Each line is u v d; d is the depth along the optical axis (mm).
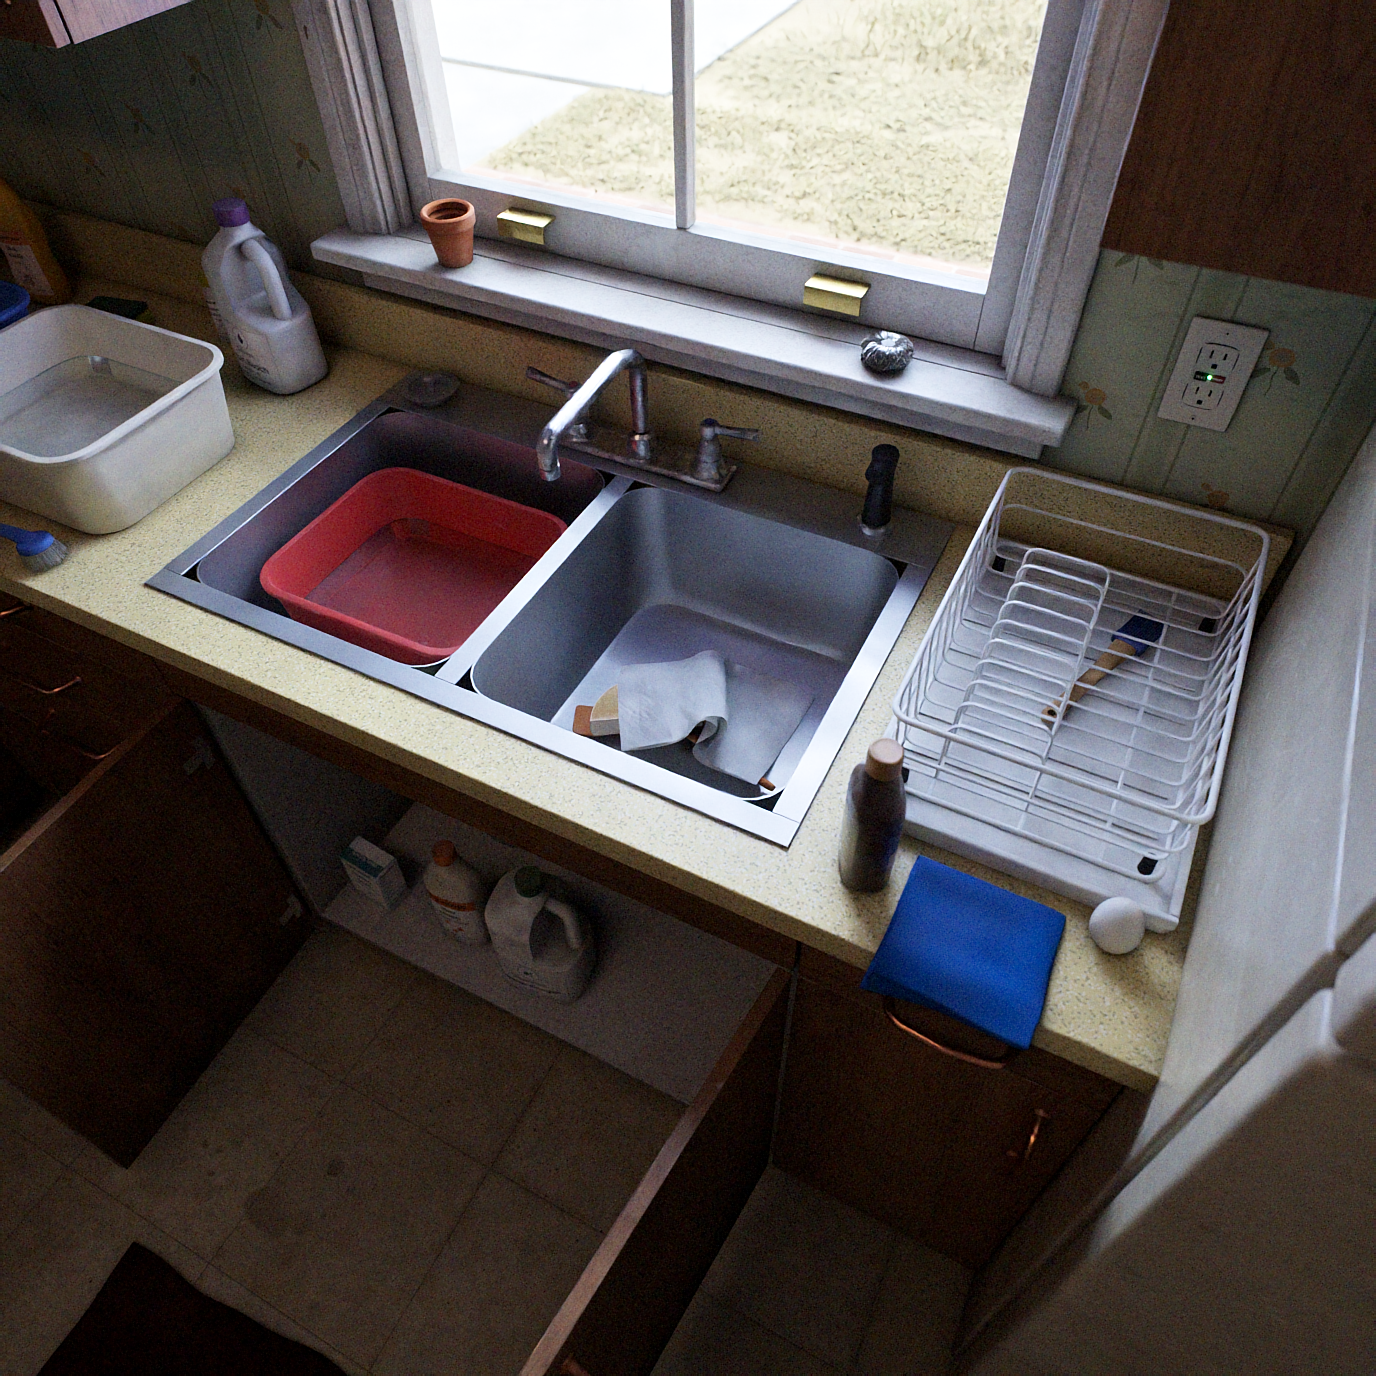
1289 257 670
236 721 1474
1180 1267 758
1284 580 1163
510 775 1036
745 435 1270
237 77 1370
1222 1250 710
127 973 1431
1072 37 946
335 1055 1777
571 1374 900
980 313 1161
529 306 1304
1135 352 1068
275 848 1691
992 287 1134
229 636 1177
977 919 912
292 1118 1708
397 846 1921
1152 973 881
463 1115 1705
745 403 1316
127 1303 1528
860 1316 1503
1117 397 1109
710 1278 1539
